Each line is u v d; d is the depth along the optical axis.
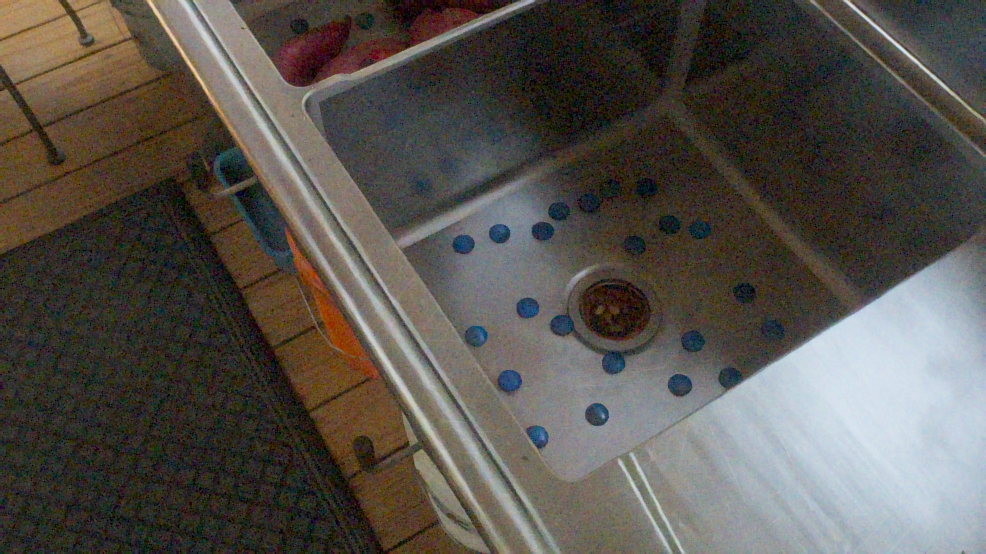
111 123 2.003
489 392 0.751
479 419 0.739
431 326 0.781
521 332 1.122
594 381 1.092
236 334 1.745
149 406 1.670
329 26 1.306
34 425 1.649
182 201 1.896
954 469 0.729
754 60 1.107
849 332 0.792
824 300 1.148
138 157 1.958
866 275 1.112
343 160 1.013
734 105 1.182
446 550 1.555
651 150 1.263
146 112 2.019
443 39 0.958
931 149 0.934
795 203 1.167
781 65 1.070
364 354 1.618
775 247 1.186
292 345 1.742
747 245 1.188
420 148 1.073
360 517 1.575
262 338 1.742
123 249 1.836
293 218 0.774
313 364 1.723
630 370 1.100
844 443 0.740
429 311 0.788
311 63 1.274
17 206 1.892
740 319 1.135
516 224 1.199
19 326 1.747
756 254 1.181
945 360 0.779
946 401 0.759
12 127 1.994
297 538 1.555
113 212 1.880
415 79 0.978
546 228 1.189
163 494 1.590
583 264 1.173
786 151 1.134
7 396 1.676
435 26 1.289
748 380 0.769
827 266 1.163
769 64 1.087
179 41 0.874
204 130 1.997
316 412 1.675
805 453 0.736
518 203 1.215
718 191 1.229
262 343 1.737
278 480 1.605
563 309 1.141
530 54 1.054
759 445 0.739
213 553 1.541
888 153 0.988
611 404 1.077
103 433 1.643
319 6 1.391
